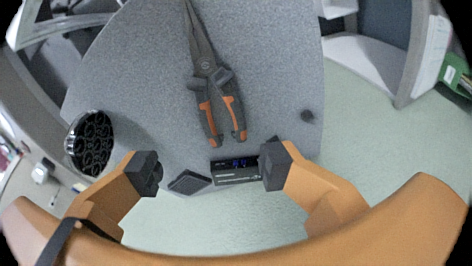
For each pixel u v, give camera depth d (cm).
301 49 14.9
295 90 19.5
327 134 36.9
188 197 44.6
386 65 35.6
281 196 32.8
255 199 35.5
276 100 20.6
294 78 18.1
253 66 16.5
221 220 35.4
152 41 12.4
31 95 45.8
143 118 20.0
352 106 37.5
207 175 34.4
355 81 42.9
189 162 29.6
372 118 30.9
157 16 10.5
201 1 10.2
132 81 15.3
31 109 47.1
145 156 5.3
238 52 15.0
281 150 5.5
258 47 14.7
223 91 16.4
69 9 27.6
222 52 14.8
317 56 15.5
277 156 5.2
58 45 44.7
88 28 48.5
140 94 17.0
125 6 8.4
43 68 47.7
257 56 15.6
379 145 25.6
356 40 58.8
